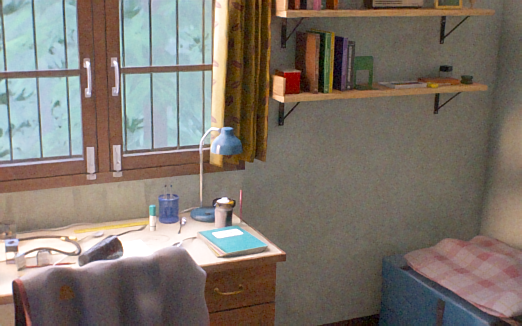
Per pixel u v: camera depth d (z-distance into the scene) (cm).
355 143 332.7
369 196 343.0
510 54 345.5
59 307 205.4
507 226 357.5
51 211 284.1
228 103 296.0
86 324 207.1
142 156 292.7
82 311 207.1
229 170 309.6
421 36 333.0
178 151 298.9
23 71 267.0
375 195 344.3
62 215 286.3
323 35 293.1
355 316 357.1
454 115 351.5
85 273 203.7
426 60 337.3
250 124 298.2
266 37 290.0
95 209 291.0
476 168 365.1
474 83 331.6
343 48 298.8
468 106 353.6
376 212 346.9
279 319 339.5
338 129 327.3
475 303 288.2
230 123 297.8
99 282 205.0
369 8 309.1
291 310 341.0
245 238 272.3
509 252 325.2
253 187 317.2
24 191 278.1
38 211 282.1
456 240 331.3
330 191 333.6
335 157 330.3
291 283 337.3
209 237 272.6
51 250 249.8
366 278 354.1
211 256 260.1
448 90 318.7
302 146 322.0
